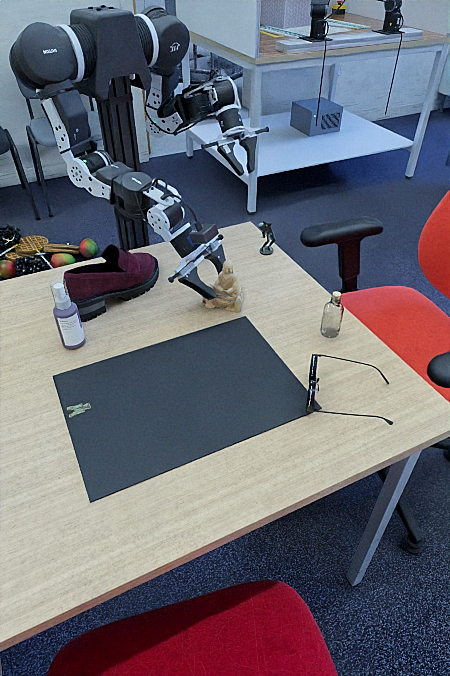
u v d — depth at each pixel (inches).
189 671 30.84
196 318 40.72
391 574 52.63
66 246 96.39
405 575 52.55
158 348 37.76
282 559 53.88
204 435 31.43
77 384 34.87
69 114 37.98
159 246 49.60
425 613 49.68
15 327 39.88
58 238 107.68
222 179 131.56
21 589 24.36
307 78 148.26
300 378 35.41
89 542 26.18
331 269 97.99
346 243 53.58
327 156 119.82
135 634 32.93
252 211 115.16
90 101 120.63
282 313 41.20
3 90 115.40
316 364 33.64
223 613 33.68
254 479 29.08
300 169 136.61
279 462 29.98
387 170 135.93
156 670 30.88
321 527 56.69
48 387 34.80
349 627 48.72
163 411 32.96
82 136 40.09
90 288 39.19
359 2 131.35
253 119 100.98
